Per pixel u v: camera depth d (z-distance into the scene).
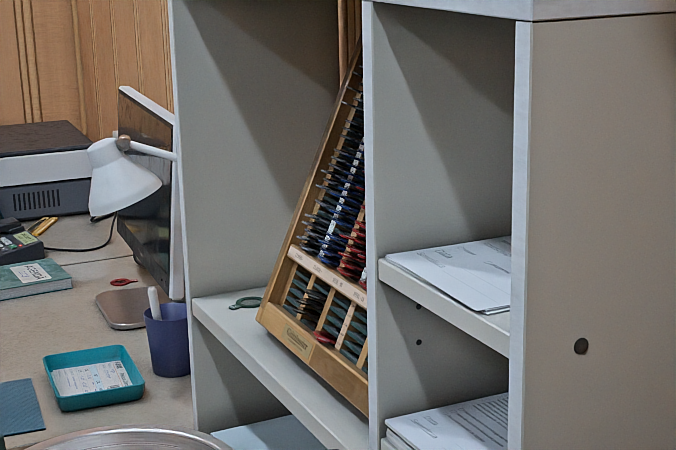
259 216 1.452
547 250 0.712
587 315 0.738
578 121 0.698
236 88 1.398
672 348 0.777
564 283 0.724
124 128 2.063
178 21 1.347
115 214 2.457
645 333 0.764
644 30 0.703
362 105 1.257
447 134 0.912
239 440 1.436
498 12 0.696
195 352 1.460
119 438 1.235
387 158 0.894
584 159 0.707
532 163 0.691
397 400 0.953
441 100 0.902
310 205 1.286
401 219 0.912
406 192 0.908
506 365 0.993
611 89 0.703
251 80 1.404
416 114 0.895
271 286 1.291
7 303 2.047
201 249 1.429
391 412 0.953
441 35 0.888
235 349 1.295
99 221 2.591
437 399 0.970
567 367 0.742
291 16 1.406
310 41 1.425
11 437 1.513
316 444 1.420
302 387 1.158
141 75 2.413
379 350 0.933
